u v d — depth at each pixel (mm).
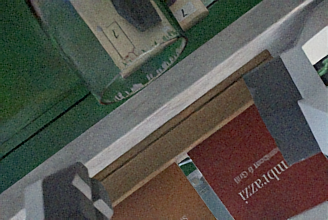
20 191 505
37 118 523
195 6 515
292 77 137
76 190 145
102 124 507
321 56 691
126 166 565
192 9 514
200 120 565
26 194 152
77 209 141
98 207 155
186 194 585
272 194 578
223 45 507
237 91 566
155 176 590
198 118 566
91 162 510
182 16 514
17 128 522
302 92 133
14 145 521
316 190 574
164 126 568
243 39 506
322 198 573
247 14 509
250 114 590
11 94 528
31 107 525
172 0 506
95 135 506
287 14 506
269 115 133
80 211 141
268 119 134
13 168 519
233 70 561
